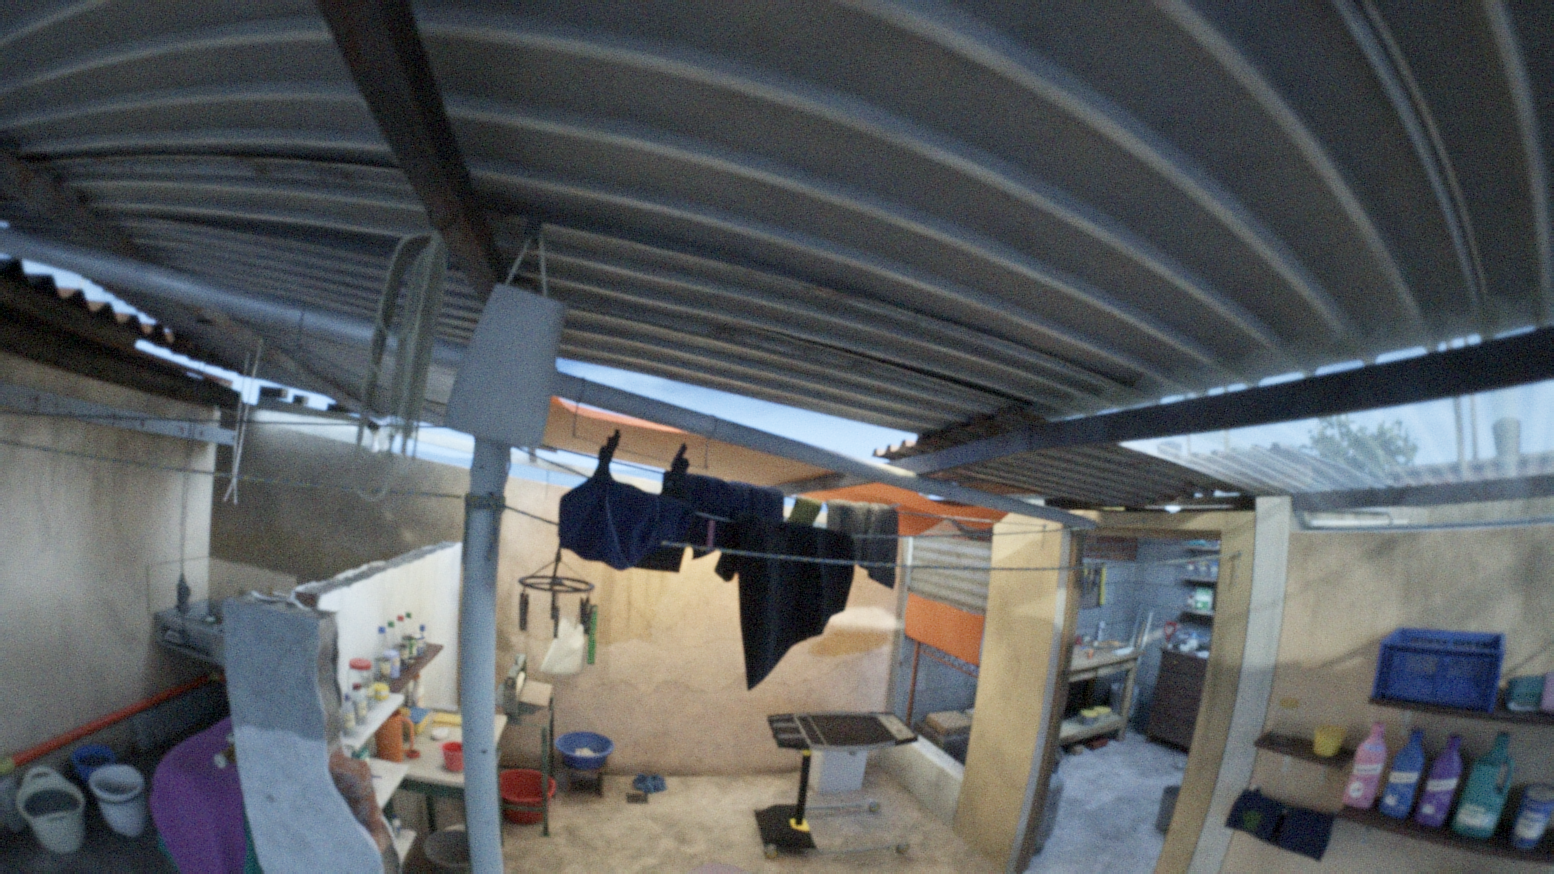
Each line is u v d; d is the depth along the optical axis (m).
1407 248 0.306
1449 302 0.324
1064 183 0.460
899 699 3.841
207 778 0.998
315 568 2.867
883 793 3.261
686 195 0.621
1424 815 0.470
